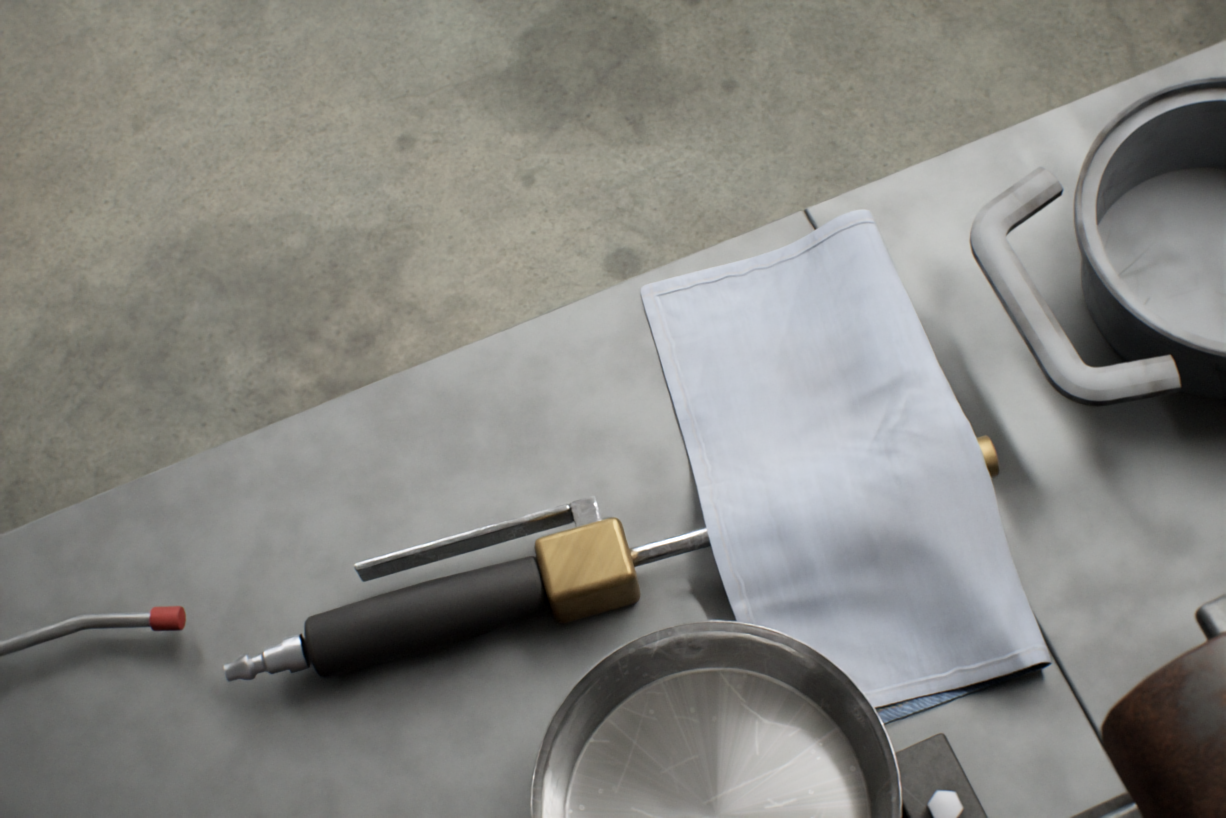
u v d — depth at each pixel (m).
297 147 2.044
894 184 0.925
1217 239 0.892
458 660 0.833
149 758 0.824
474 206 1.991
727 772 0.789
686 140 2.007
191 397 1.915
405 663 0.834
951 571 0.807
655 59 2.058
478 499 0.867
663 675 0.807
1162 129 0.876
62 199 2.038
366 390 0.897
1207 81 0.866
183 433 1.898
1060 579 0.827
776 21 2.068
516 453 0.876
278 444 0.888
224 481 0.882
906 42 2.041
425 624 0.813
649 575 0.844
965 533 0.810
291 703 0.830
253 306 1.958
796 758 0.789
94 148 2.065
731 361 0.885
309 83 2.081
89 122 2.082
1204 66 0.942
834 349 0.876
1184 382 0.852
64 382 1.935
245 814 0.809
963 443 0.819
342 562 0.858
